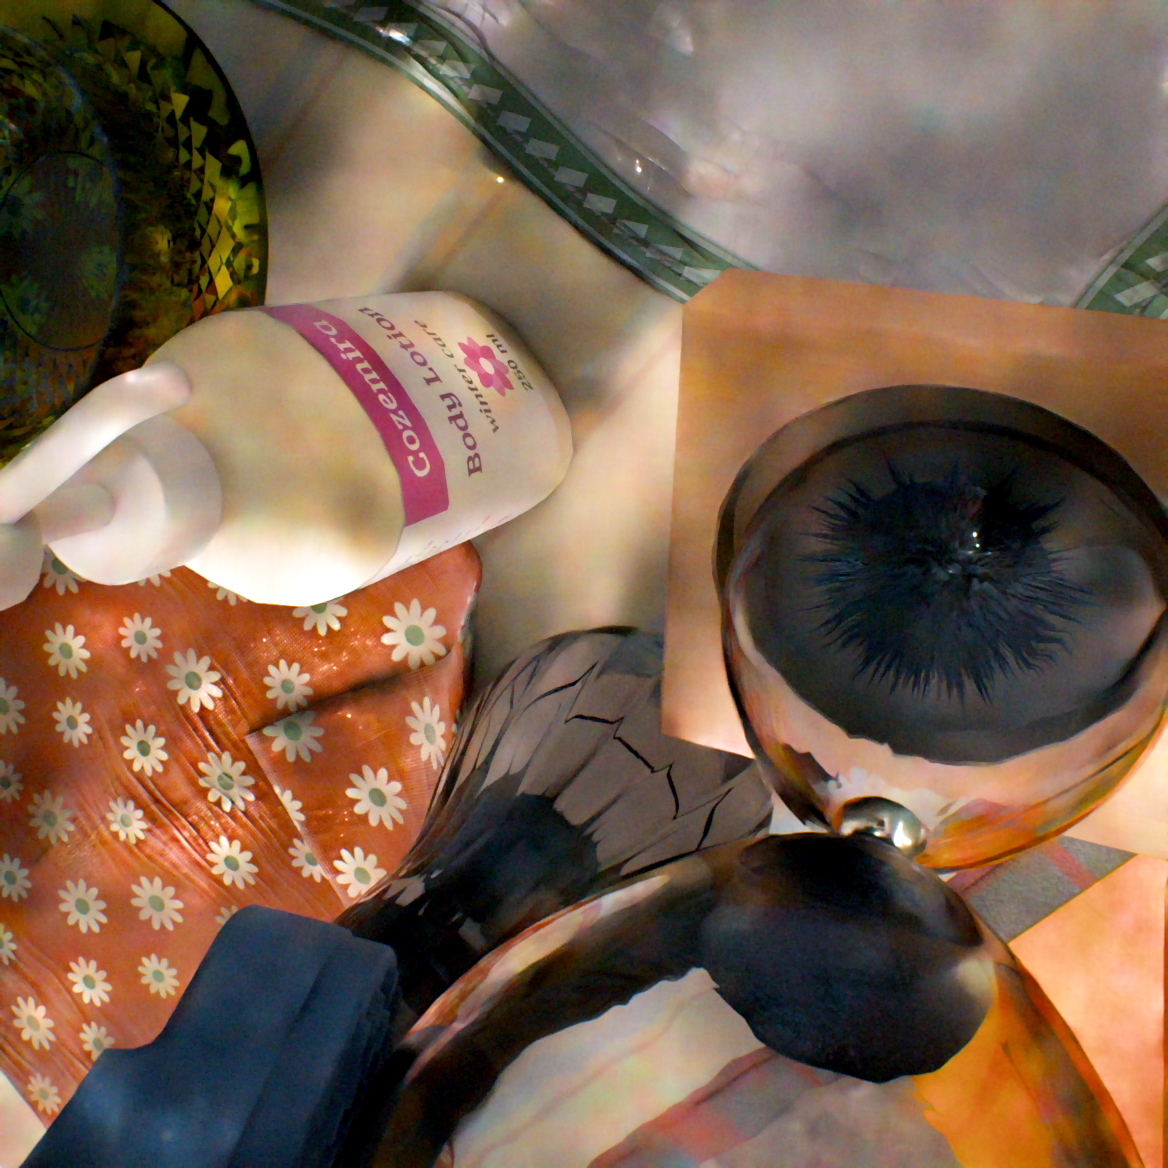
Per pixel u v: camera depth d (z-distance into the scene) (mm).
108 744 432
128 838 436
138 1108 70
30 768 449
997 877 322
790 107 303
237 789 413
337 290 367
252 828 413
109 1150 67
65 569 427
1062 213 287
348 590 273
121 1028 454
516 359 333
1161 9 272
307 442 252
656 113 314
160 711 420
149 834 431
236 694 406
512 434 312
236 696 406
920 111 295
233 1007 77
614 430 341
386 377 280
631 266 328
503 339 336
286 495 248
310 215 367
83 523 223
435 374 297
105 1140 68
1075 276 287
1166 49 273
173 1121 69
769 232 313
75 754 439
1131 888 1093
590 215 330
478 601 366
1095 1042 1128
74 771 441
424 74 338
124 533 230
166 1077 72
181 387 191
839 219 306
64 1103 472
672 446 335
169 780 424
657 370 333
